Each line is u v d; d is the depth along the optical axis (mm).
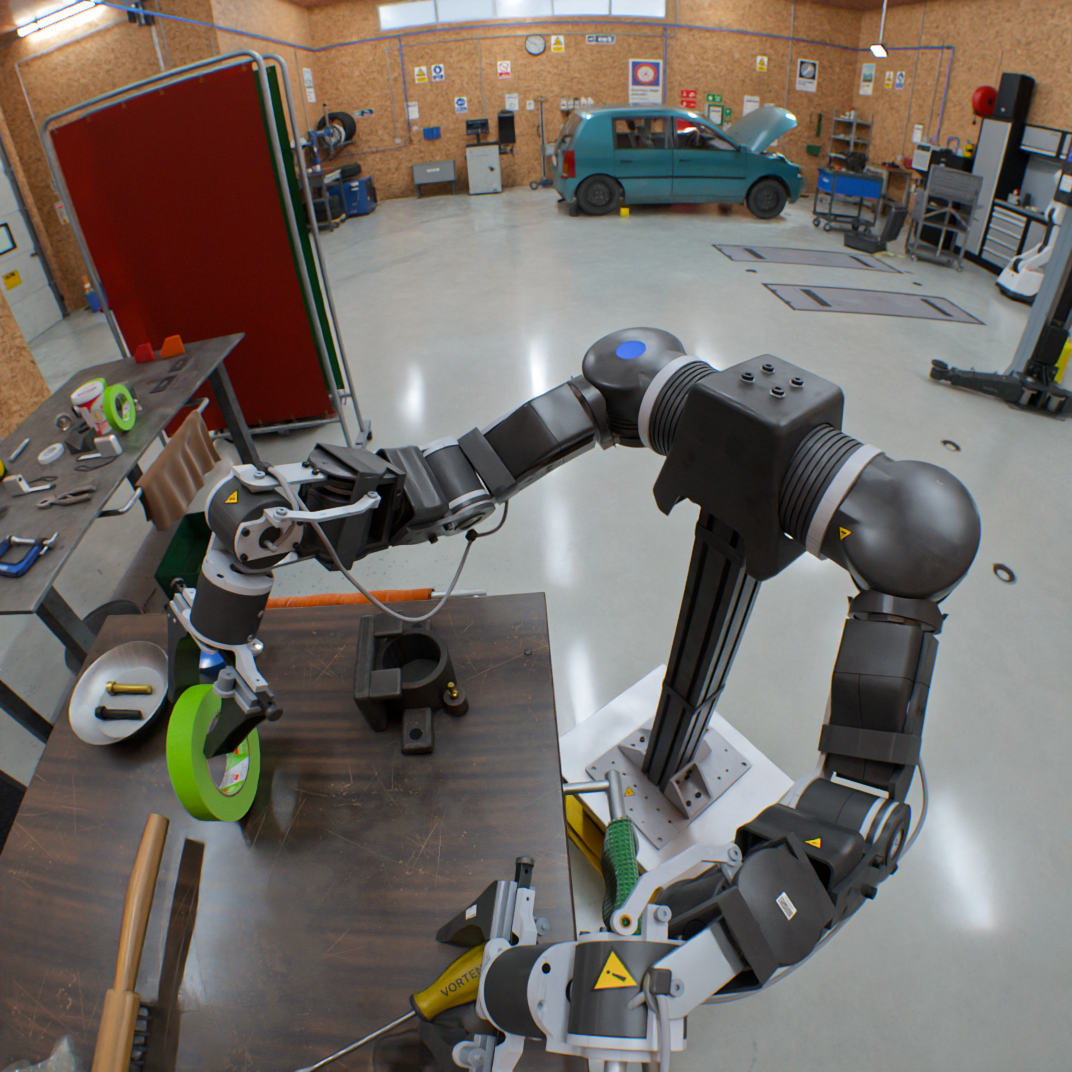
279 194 1799
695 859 253
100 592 1983
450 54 7418
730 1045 888
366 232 6807
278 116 1596
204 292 1822
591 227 6110
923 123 6365
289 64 6263
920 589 329
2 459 1210
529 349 3398
